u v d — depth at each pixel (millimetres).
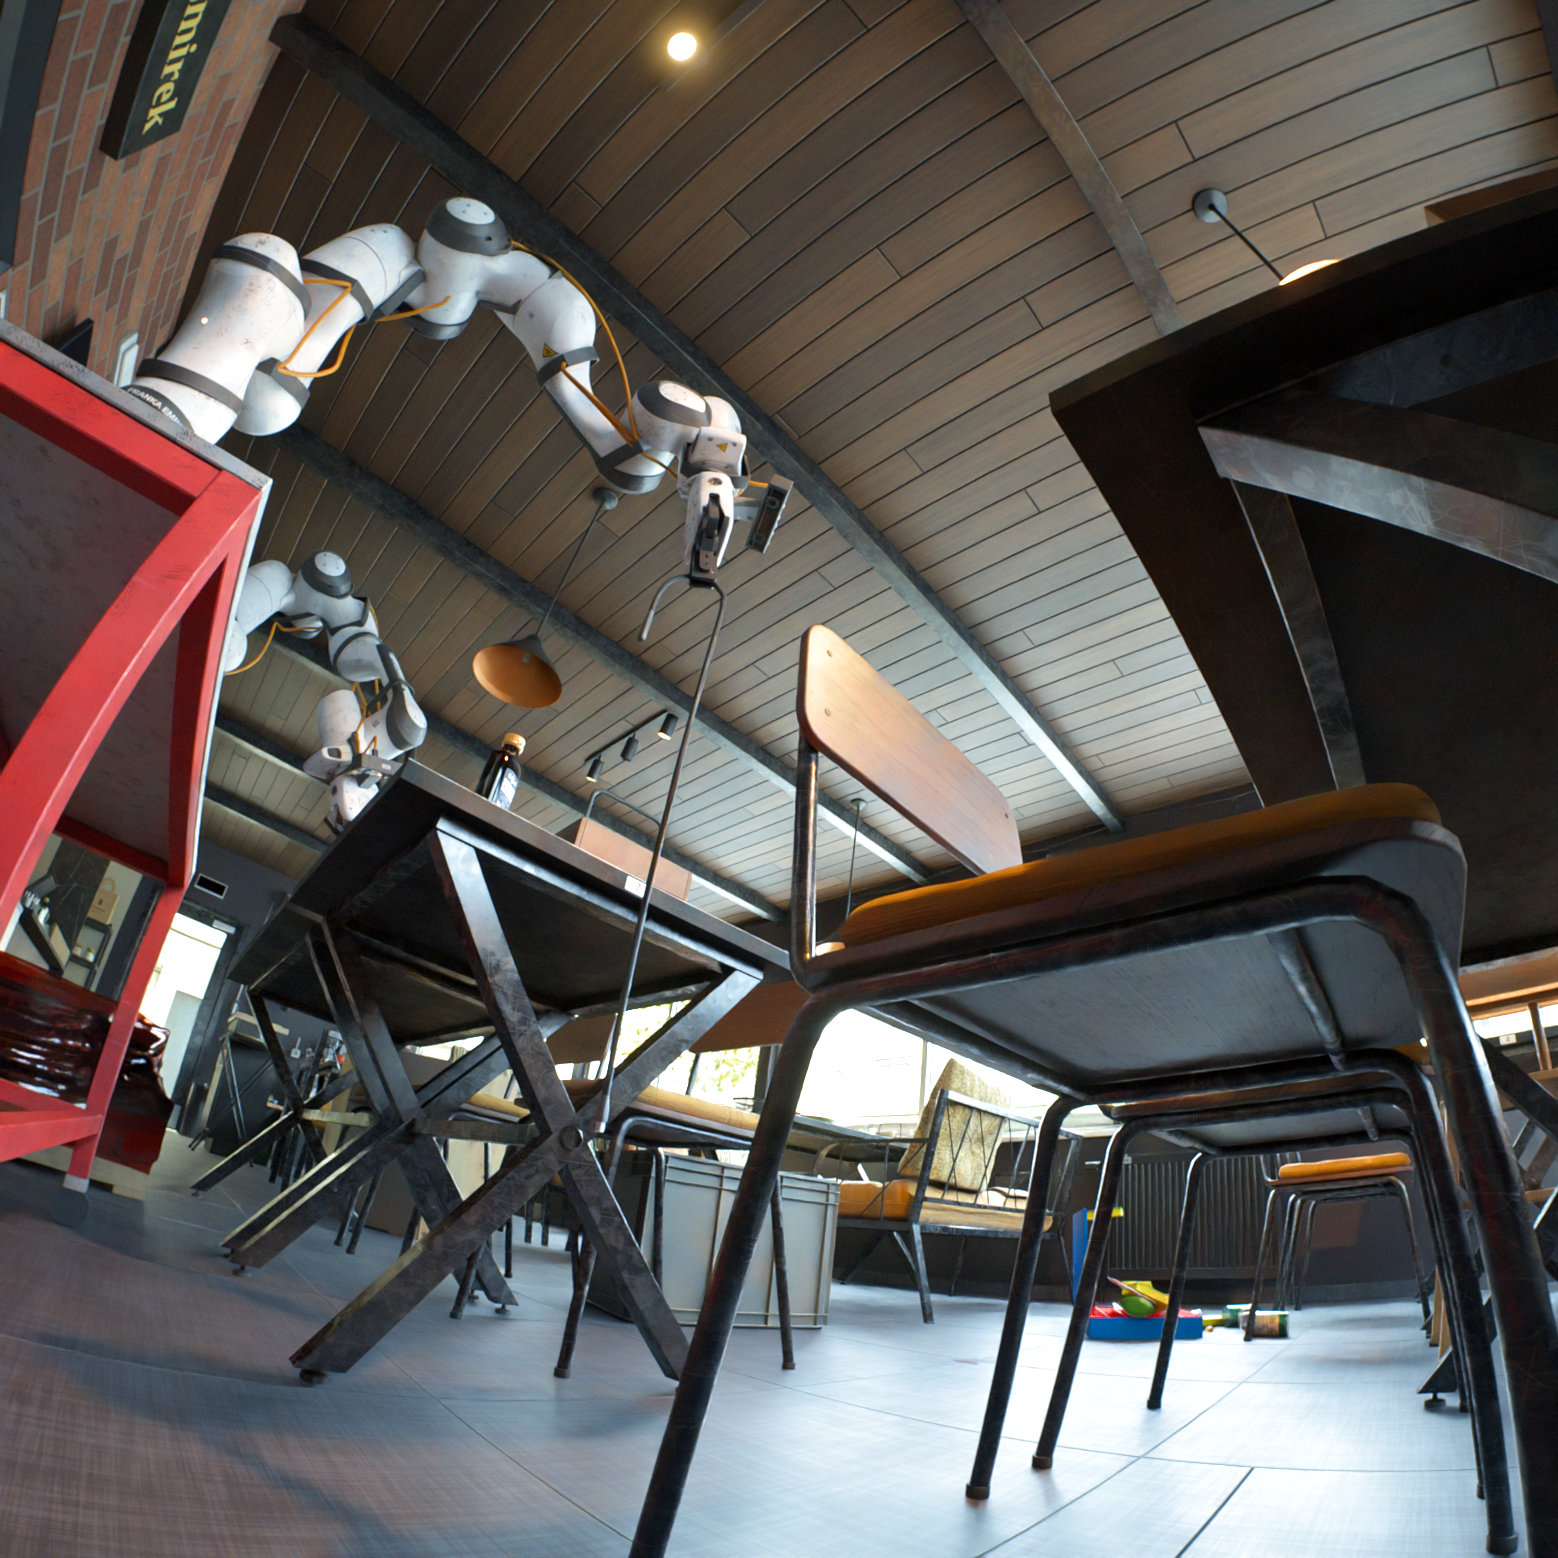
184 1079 5134
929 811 752
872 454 2385
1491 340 272
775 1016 1620
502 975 904
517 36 1129
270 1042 1986
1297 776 683
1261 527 417
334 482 2323
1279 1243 2769
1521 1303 185
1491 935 965
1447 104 1052
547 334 831
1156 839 388
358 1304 657
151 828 939
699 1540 461
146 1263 791
